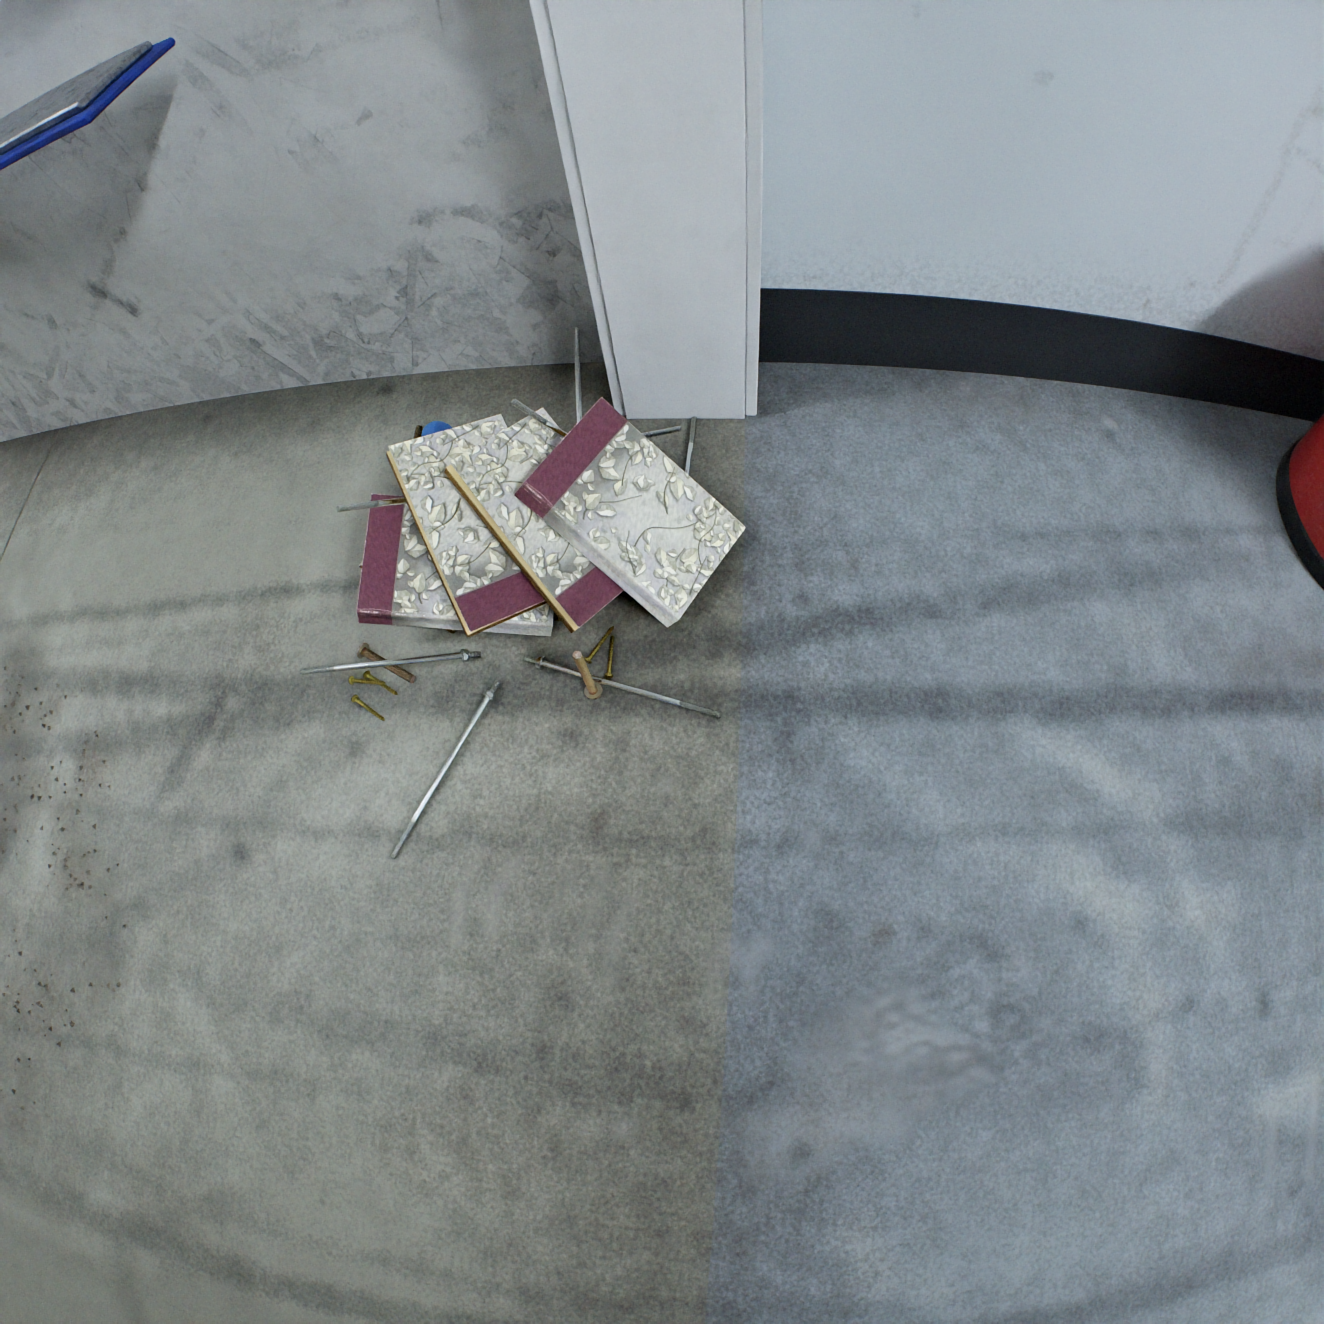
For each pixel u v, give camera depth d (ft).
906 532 2.114
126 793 2.001
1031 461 2.181
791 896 1.746
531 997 1.699
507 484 1.880
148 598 2.290
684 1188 1.484
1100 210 1.649
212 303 2.173
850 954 1.676
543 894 1.800
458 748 1.947
